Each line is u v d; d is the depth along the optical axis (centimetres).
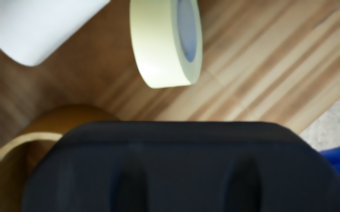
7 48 39.4
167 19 35.8
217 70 41.6
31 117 45.0
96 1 38.5
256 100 41.5
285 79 40.8
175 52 36.1
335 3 39.0
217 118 42.3
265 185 11.4
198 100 42.3
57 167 11.3
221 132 12.4
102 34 42.5
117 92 43.3
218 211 11.4
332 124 117.3
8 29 38.8
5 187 43.3
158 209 11.4
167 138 11.6
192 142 11.3
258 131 12.6
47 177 11.3
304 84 40.6
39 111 44.8
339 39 39.5
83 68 43.4
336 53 39.7
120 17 42.0
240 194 11.6
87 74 43.4
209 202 11.4
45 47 39.8
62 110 43.1
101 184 11.3
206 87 42.0
